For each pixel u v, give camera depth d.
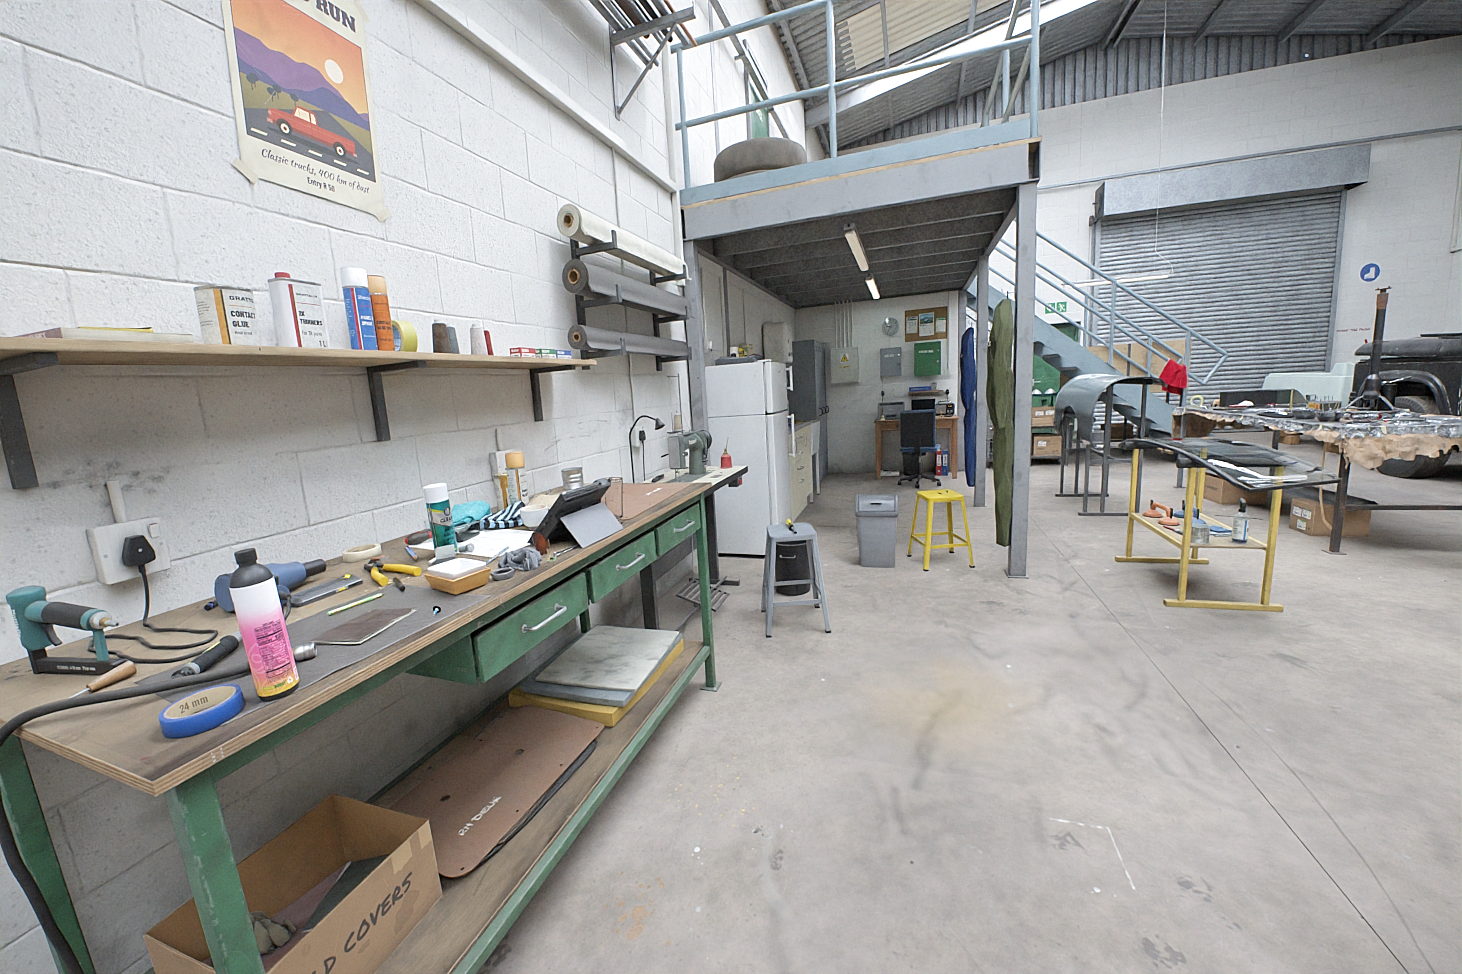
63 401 1.054
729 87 5.165
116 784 1.123
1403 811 1.529
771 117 6.749
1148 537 4.197
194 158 1.261
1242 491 4.893
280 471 1.453
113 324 1.127
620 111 3.143
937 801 1.754
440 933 1.193
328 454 1.578
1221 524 3.259
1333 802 1.592
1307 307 8.852
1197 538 2.956
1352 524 3.823
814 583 3.309
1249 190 8.535
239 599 0.749
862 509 3.950
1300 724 1.948
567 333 2.710
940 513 5.413
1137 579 3.406
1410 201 8.231
